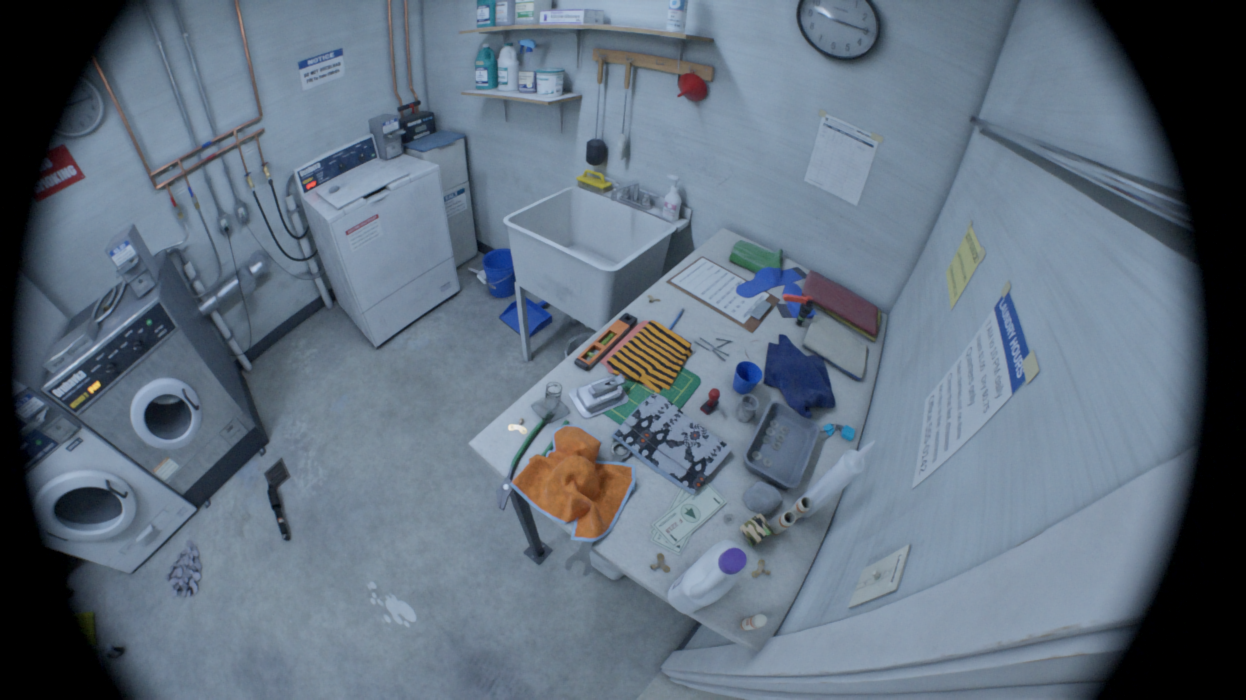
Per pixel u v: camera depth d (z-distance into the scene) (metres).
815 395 0.932
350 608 1.188
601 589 1.419
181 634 0.789
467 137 2.227
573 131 1.750
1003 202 0.451
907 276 1.169
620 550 0.712
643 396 0.964
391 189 1.727
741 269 1.366
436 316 2.398
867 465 0.746
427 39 1.863
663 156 1.560
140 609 0.765
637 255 1.440
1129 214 0.138
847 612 0.414
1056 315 0.240
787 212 1.370
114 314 0.759
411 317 2.287
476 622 1.267
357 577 1.294
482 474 1.728
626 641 1.270
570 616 1.331
